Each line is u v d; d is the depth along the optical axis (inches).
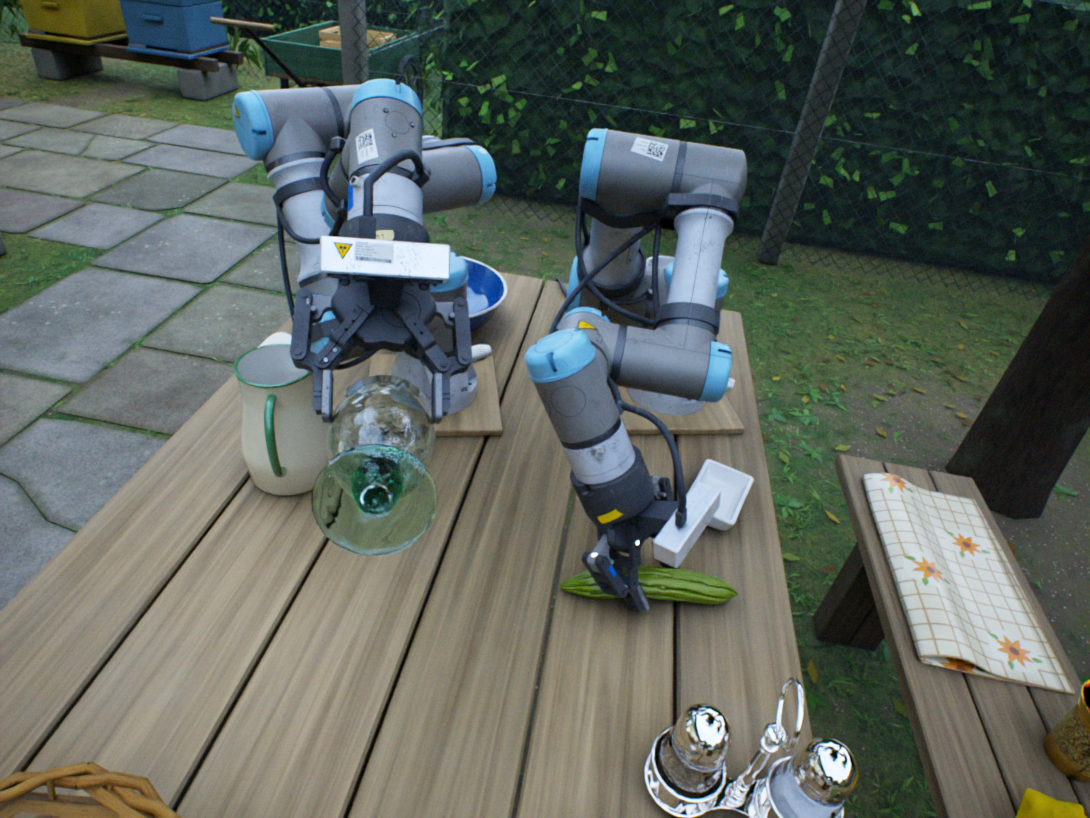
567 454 24.50
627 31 125.47
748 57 124.61
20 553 60.60
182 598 25.99
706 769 19.64
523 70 132.62
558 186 142.54
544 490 32.99
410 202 21.36
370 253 17.92
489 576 28.40
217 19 122.05
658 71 128.63
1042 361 72.10
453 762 22.06
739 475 33.55
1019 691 39.83
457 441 35.32
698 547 30.95
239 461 32.44
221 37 192.99
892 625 42.97
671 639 26.81
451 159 26.70
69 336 89.05
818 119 116.12
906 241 125.87
